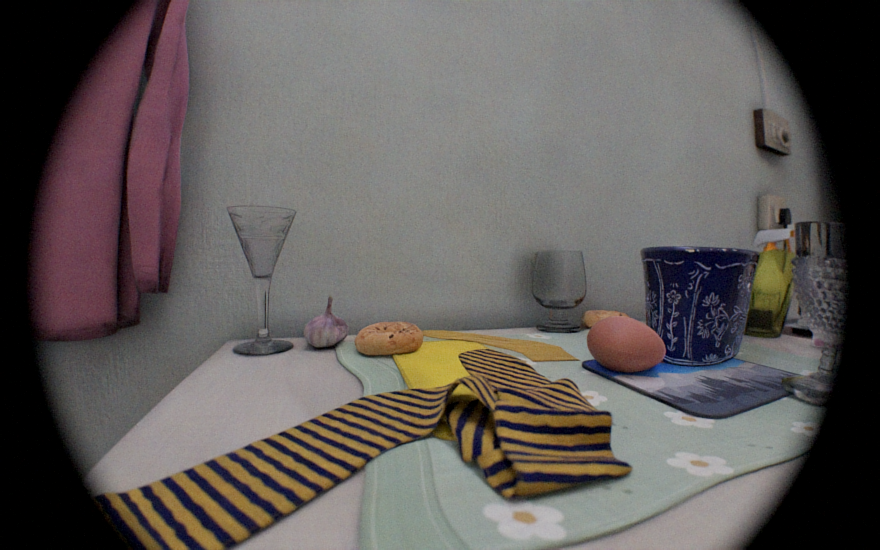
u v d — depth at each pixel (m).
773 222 0.835
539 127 0.651
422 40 0.577
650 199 0.740
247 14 0.495
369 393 0.312
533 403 0.257
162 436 0.218
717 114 0.796
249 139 0.513
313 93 0.534
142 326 0.484
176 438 0.217
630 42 0.705
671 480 0.182
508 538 0.146
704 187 0.790
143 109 0.406
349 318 0.573
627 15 0.700
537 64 0.642
